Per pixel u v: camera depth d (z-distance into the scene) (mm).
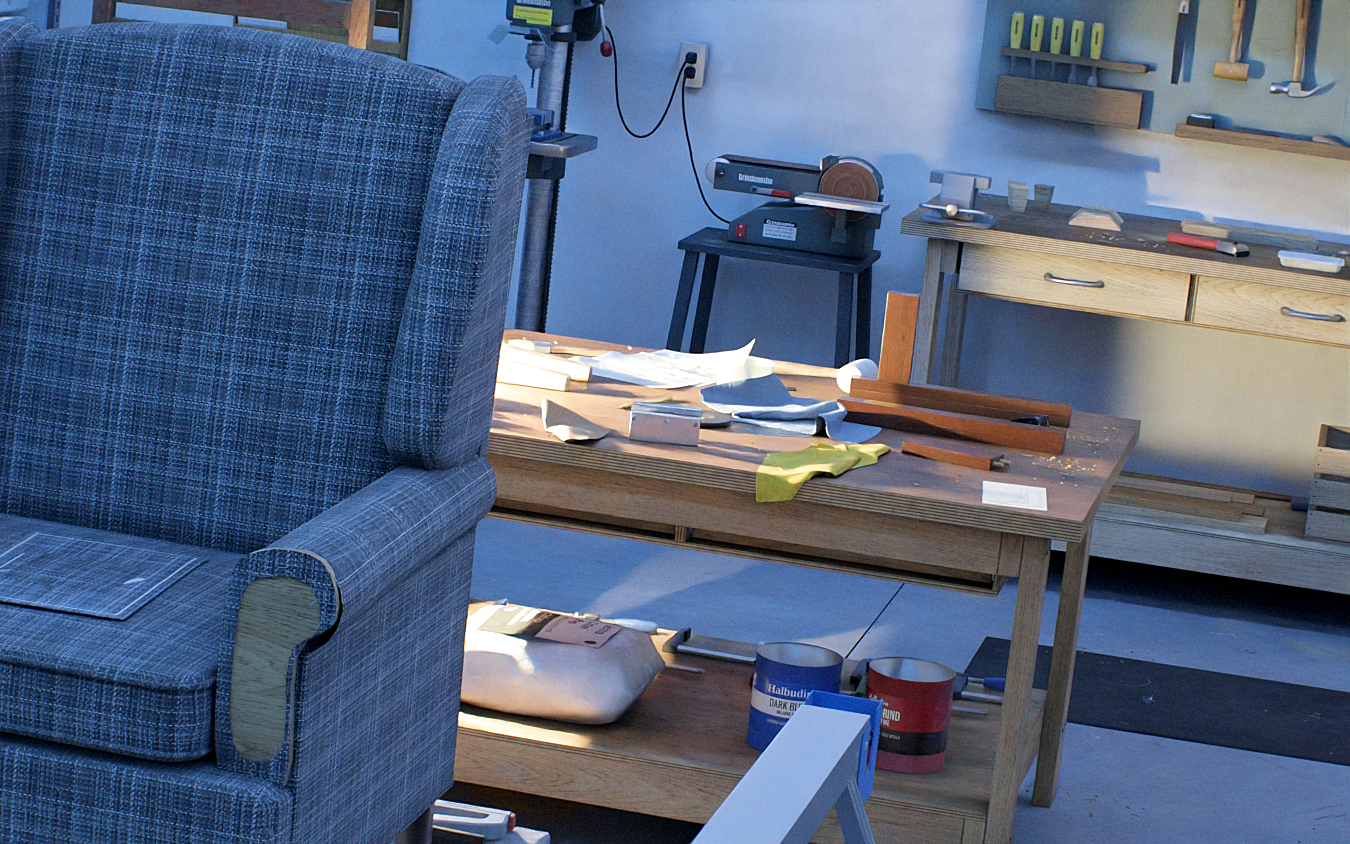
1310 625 8115
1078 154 8604
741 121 8792
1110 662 7556
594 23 8664
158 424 4121
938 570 5681
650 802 5805
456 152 3915
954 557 5605
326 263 4073
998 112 8633
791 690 5861
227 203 4093
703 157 8832
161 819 3566
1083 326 8679
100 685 3562
